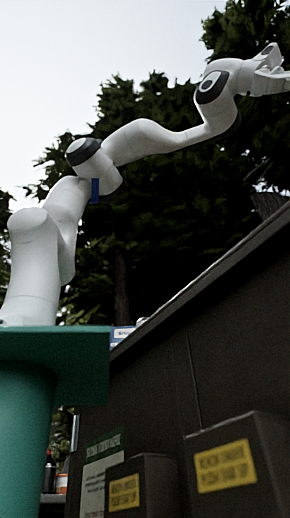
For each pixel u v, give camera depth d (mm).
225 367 559
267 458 369
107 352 538
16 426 480
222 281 644
